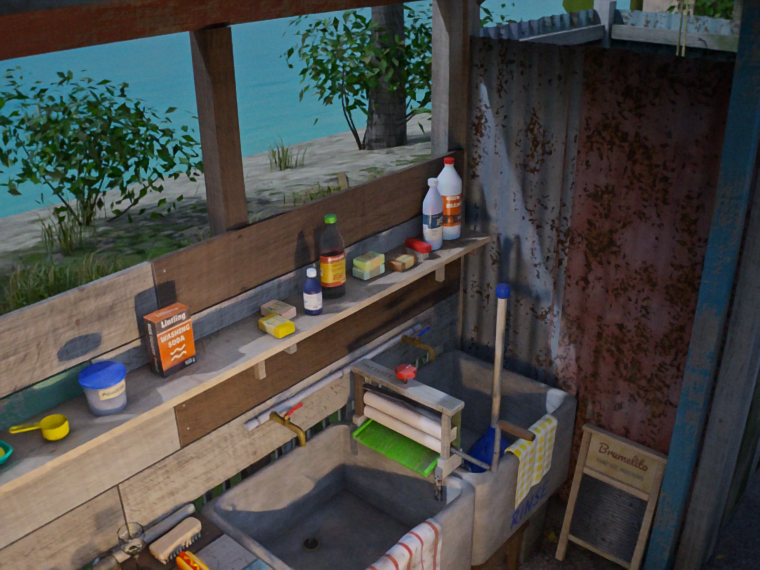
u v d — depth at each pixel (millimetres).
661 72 2209
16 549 1792
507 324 2944
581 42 3280
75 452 1628
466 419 3068
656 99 2247
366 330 2625
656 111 2260
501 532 2480
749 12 1906
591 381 2764
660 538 2653
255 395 2293
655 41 3292
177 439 2102
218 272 2055
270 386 2333
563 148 2532
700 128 2191
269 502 2399
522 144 2634
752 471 3080
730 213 2121
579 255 2624
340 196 2341
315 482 2554
